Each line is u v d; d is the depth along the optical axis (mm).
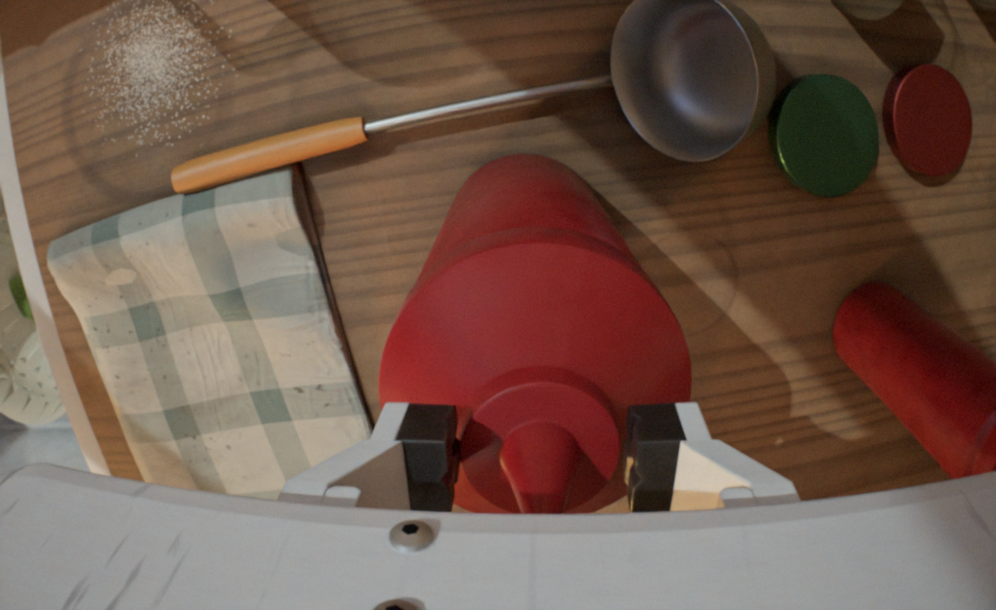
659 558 77
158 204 329
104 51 311
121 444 398
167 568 74
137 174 335
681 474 118
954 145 294
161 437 383
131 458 401
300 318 348
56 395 608
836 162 304
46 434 668
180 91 319
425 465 124
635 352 149
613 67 294
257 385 369
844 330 330
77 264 331
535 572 76
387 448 119
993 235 322
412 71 314
